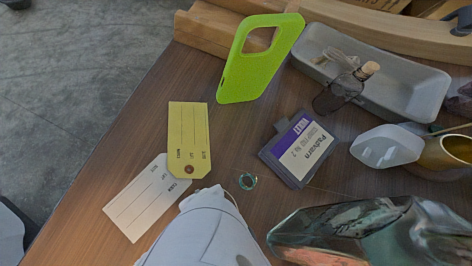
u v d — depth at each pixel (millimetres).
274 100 342
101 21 1469
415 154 247
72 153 1068
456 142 288
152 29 1440
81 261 242
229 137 313
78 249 247
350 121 331
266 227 264
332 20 396
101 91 1222
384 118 330
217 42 343
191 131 313
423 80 348
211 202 68
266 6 350
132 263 244
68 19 1476
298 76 365
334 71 371
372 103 322
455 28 368
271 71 273
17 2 1439
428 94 330
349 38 365
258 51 320
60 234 253
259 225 264
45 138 1096
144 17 1492
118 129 313
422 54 384
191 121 320
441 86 324
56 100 1192
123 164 292
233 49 231
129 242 253
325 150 288
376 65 247
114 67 1295
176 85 347
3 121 1130
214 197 75
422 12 1254
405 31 376
